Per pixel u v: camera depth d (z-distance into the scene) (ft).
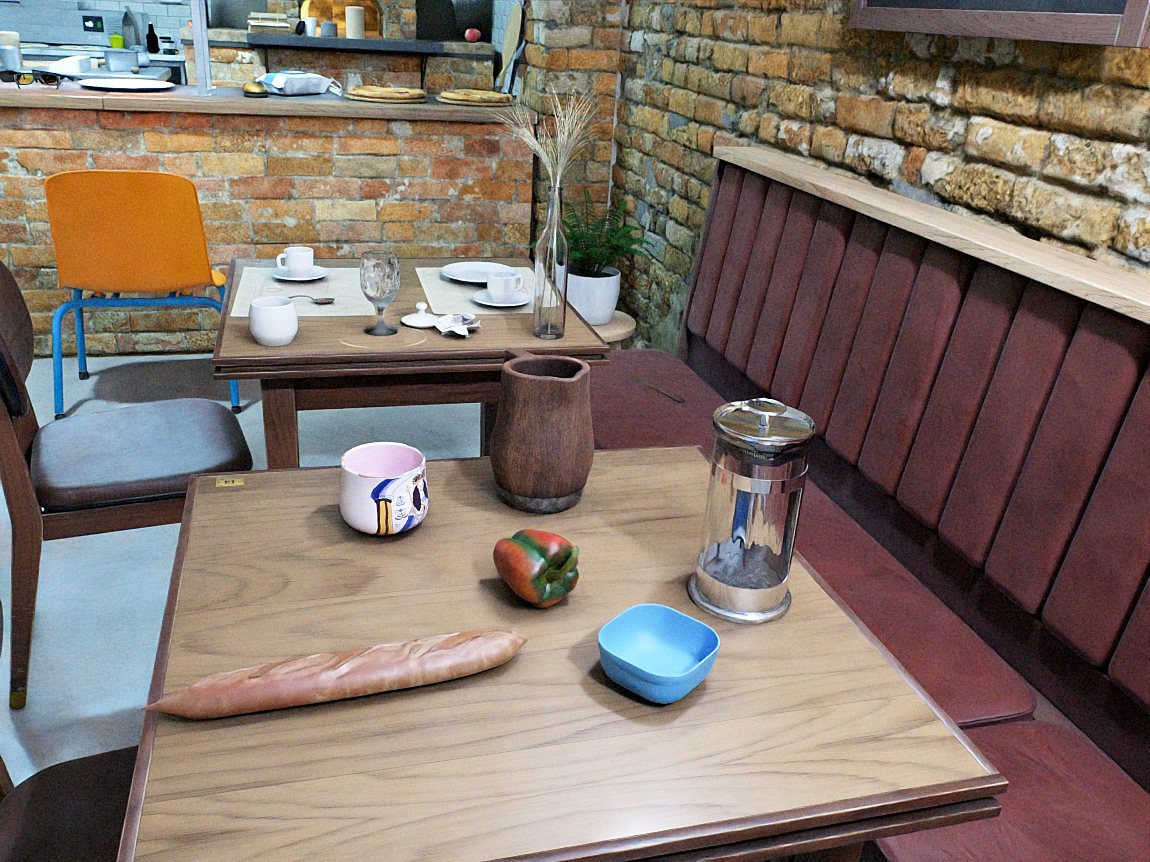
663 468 4.430
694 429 7.302
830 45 7.655
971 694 4.594
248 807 2.454
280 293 6.615
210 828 2.386
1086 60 5.205
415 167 12.433
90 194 9.588
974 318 5.445
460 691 2.915
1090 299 4.552
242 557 3.528
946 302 5.648
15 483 5.792
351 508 3.638
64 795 3.684
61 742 6.048
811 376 6.973
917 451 5.811
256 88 11.888
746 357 7.943
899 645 4.902
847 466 6.601
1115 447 4.499
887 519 6.175
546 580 3.290
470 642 2.961
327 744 2.676
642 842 2.425
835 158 7.651
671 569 3.628
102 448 6.410
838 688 3.036
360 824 2.425
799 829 2.544
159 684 2.862
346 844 2.366
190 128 11.584
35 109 11.086
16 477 5.783
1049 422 4.843
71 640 6.982
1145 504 4.315
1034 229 5.639
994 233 5.530
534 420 3.790
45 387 11.228
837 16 7.560
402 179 12.459
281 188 12.101
